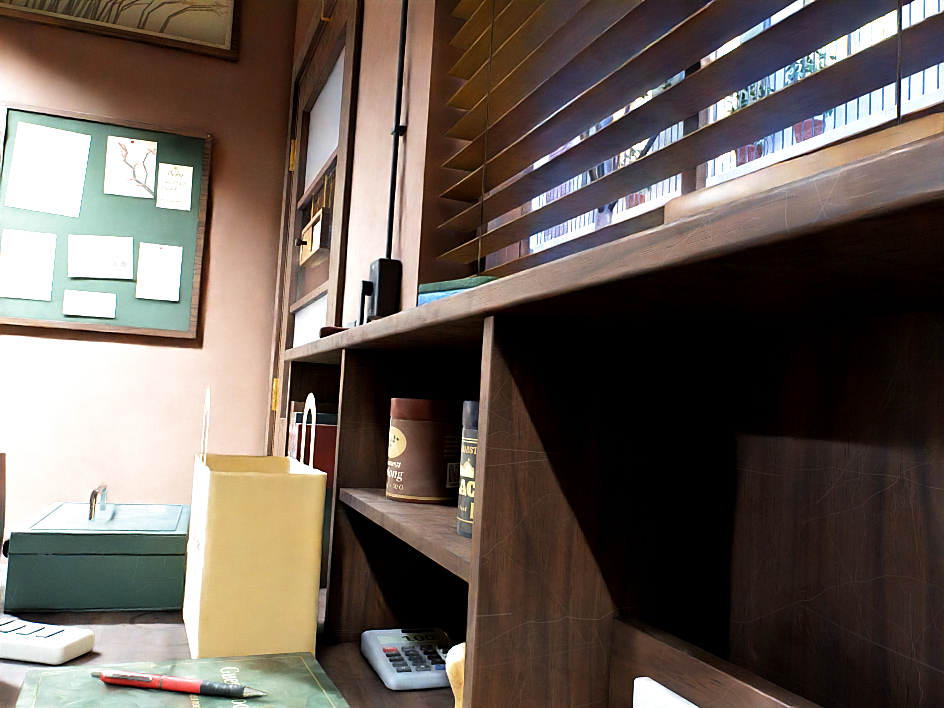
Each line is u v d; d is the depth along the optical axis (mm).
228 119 2802
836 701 381
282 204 2699
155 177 2700
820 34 520
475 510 462
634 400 489
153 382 2681
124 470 2639
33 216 2565
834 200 213
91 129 2636
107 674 613
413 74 1273
